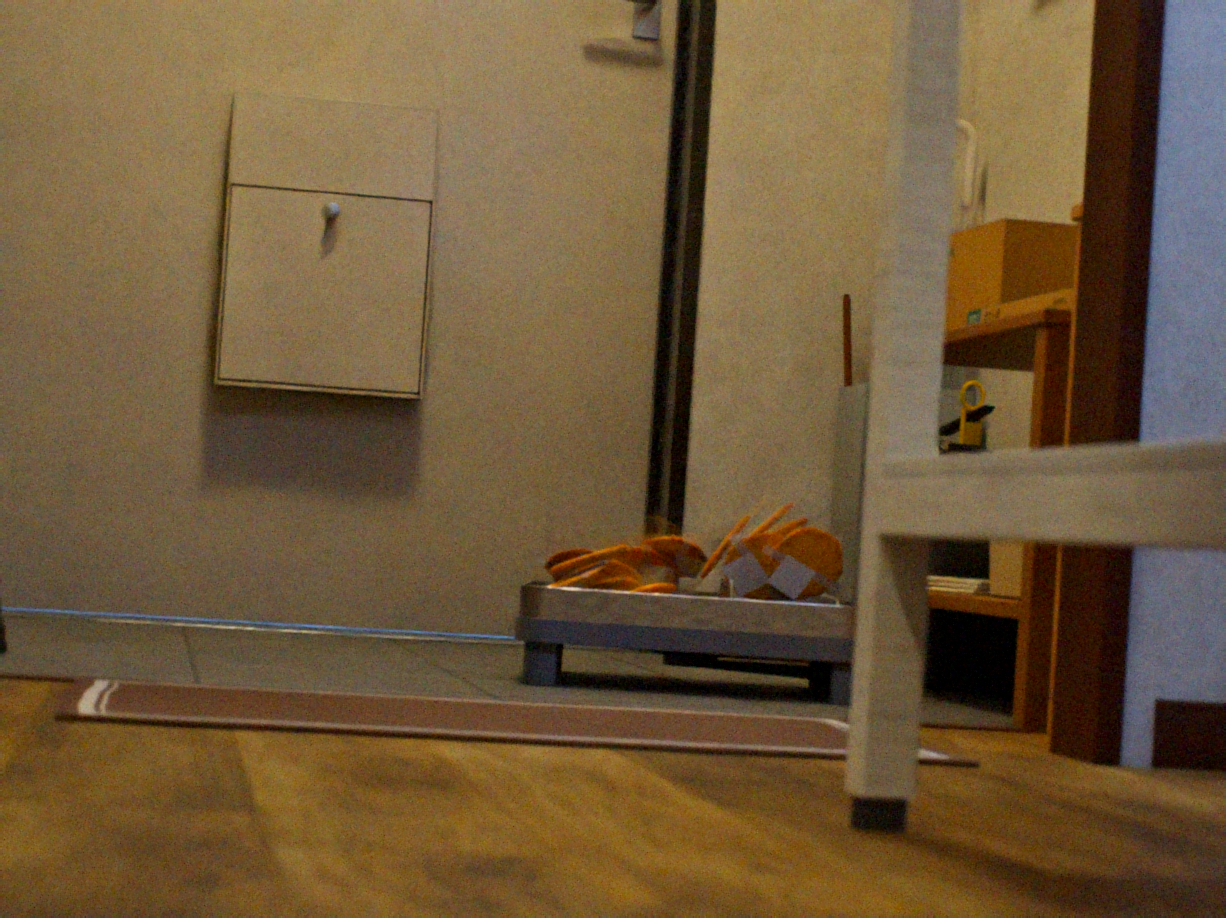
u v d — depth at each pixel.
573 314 4.075
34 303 3.932
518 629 2.957
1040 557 2.744
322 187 3.941
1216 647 2.318
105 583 3.944
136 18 3.966
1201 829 1.770
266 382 3.936
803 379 4.006
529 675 2.951
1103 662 2.294
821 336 4.013
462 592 4.037
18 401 3.926
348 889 1.216
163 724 2.060
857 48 4.030
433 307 4.037
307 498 3.998
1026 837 1.644
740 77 3.997
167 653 3.104
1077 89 3.598
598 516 4.076
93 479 3.943
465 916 1.155
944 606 3.048
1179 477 1.177
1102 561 2.305
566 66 4.080
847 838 1.571
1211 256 2.324
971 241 3.234
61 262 3.940
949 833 1.638
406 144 3.964
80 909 1.104
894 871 1.422
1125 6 2.344
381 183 3.956
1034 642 2.741
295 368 3.929
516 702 2.544
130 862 1.260
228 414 3.980
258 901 1.160
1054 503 1.328
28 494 3.926
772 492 3.995
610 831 1.527
